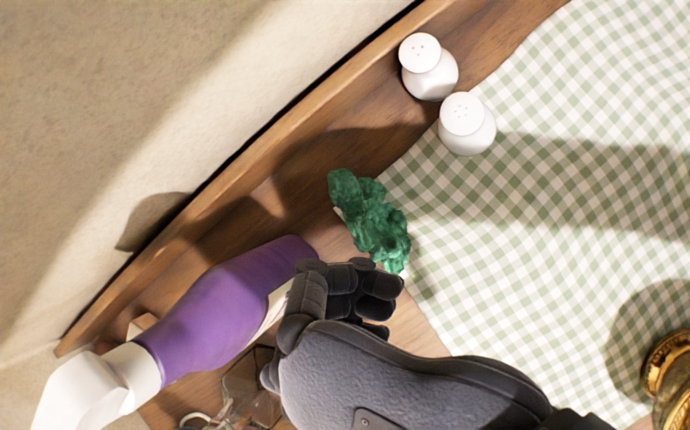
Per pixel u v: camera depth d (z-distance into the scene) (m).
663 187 0.302
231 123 0.313
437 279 0.376
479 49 0.336
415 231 0.376
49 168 0.191
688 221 0.298
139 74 0.183
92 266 0.371
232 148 0.363
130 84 0.185
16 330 0.354
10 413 0.378
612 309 0.331
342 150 0.385
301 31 0.252
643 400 0.328
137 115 0.213
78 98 0.164
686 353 0.280
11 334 0.351
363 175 0.383
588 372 0.342
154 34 0.165
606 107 0.307
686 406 0.225
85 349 0.541
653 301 0.317
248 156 0.337
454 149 0.308
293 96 0.346
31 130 0.156
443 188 0.363
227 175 0.345
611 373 0.337
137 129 0.226
